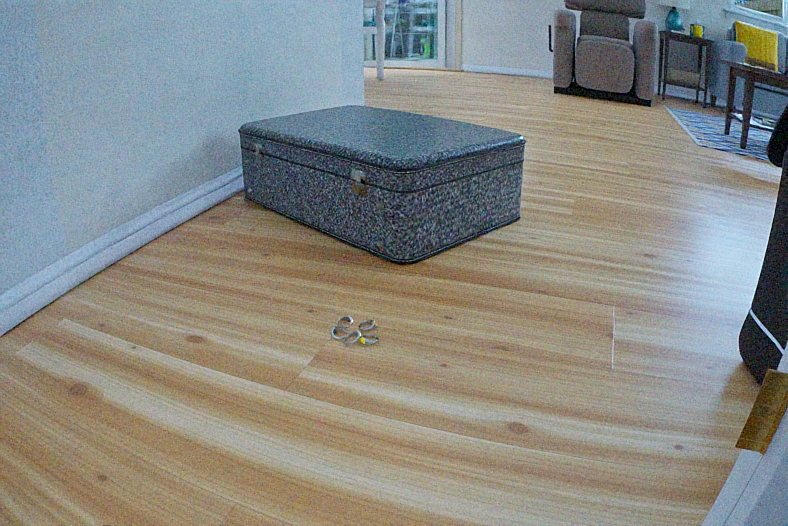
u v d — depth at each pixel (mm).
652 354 750
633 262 1043
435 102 2931
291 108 1638
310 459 583
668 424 609
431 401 676
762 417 260
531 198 1397
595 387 689
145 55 1017
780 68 3393
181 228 1225
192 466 562
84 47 851
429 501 528
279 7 1448
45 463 534
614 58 3209
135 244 1105
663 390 672
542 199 1391
